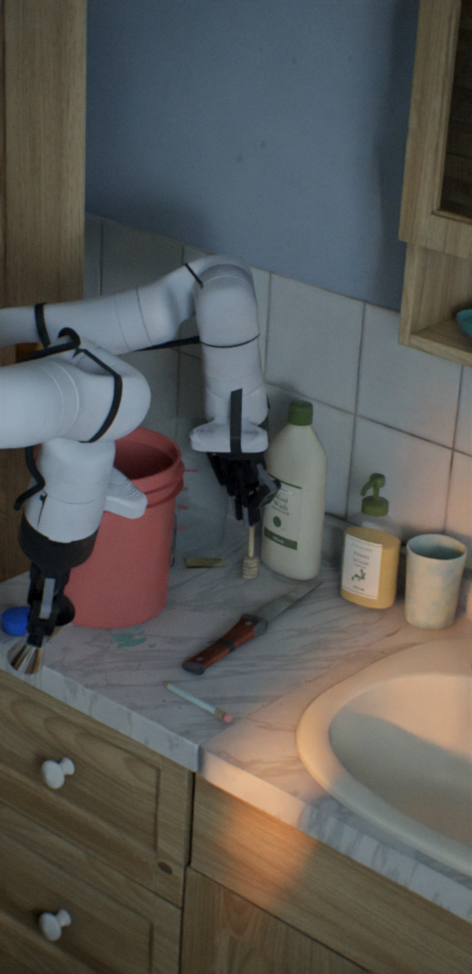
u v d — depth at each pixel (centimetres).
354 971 196.4
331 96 222.2
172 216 244.9
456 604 224.8
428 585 221.3
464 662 215.4
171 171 242.7
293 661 215.5
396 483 231.9
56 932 225.0
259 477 222.4
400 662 214.5
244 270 209.3
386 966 192.9
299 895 198.7
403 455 229.9
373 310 226.4
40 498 174.2
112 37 242.8
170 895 213.2
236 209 237.2
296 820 191.1
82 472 170.5
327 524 238.9
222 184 237.5
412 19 211.7
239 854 203.2
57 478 171.5
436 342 205.9
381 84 217.0
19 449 252.0
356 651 218.5
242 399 215.2
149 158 244.6
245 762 195.6
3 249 244.7
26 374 153.0
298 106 225.9
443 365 221.8
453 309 213.4
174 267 246.5
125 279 253.2
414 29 211.9
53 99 228.0
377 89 217.5
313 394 236.7
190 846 210.2
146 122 243.1
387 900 190.1
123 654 214.9
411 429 227.8
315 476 227.9
